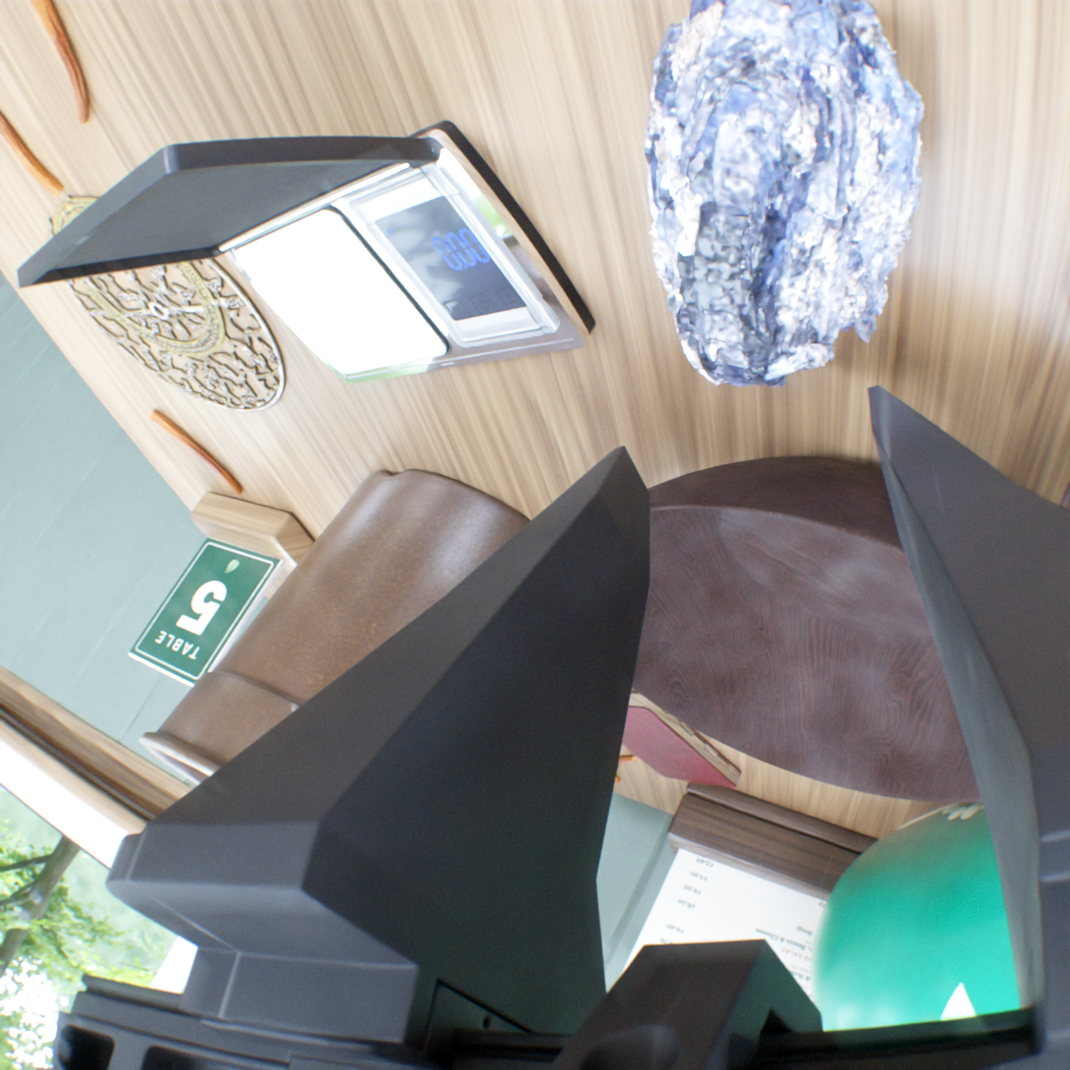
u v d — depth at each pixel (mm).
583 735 107
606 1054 54
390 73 218
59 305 428
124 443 1185
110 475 1155
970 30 142
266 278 307
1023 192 166
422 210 245
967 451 86
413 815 79
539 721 99
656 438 302
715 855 555
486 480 380
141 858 75
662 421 293
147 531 1076
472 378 322
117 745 903
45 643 1014
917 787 324
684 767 544
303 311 315
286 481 481
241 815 74
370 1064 80
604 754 111
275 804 74
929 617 101
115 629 998
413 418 364
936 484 83
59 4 236
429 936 79
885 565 297
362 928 71
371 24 205
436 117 225
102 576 1052
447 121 224
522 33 191
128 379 466
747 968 61
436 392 340
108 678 960
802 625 350
